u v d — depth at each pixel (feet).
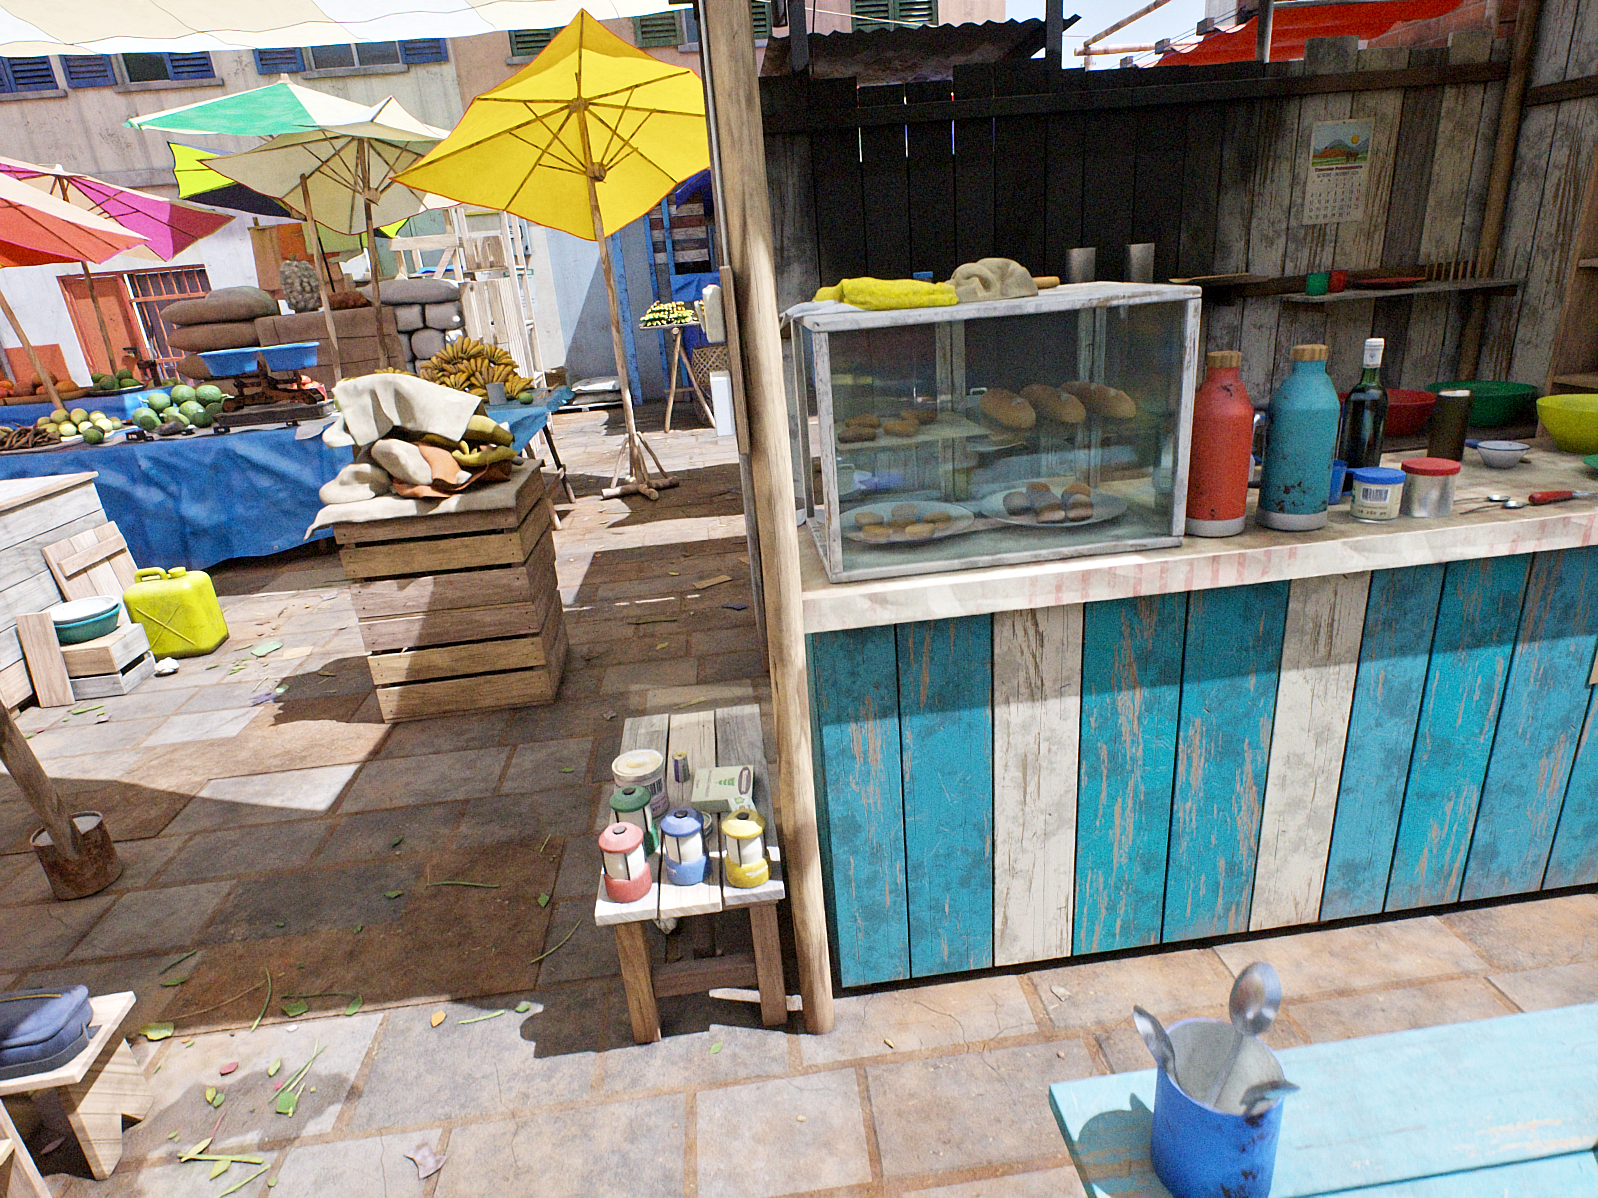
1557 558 5.392
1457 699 5.672
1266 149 10.909
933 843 5.654
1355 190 11.169
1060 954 6.066
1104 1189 2.295
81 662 11.548
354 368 22.942
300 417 17.137
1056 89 10.456
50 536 12.141
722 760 6.718
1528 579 5.439
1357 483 5.336
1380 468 5.395
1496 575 5.391
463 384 17.661
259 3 12.156
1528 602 5.478
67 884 7.654
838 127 10.295
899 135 10.461
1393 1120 2.405
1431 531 5.126
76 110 28.826
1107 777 5.613
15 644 11.346
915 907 5.812
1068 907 5.935
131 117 29.039
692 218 30.550
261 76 29.008
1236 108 10.717
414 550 9.736
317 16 12.693
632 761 6.064
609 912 5.228
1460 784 5.906
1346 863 6.040
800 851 5.263
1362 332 11.806
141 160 29.474
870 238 10.816
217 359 16.581
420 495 9.414
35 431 16.315
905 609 4.972
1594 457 5.992
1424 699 5.651
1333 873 6.059
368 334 22.710
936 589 4.949
